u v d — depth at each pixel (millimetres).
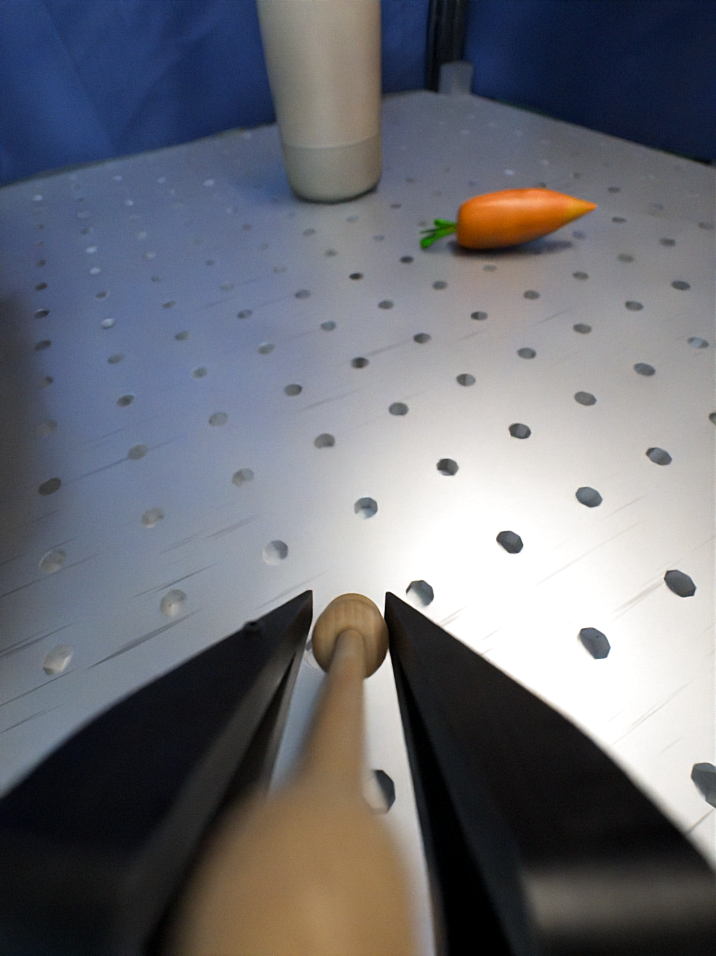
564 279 300
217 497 203
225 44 524
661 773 128
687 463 197
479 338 265
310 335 279
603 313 272
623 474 195
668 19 388
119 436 233
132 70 493
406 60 628
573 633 154
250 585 174
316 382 249
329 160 373
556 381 236
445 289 302
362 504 203
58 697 152
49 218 437
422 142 505
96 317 311
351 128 356
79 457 225
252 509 197
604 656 151
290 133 366
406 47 616
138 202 447
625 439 208
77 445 230
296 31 304
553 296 288
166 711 54
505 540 191
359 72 329
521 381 238
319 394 243
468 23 584
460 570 172
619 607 159
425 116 576
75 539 193
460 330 271
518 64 556
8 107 479
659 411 217
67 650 170
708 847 117
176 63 508
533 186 404
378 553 179
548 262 315
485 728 52
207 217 410
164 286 332
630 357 244
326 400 239
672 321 262
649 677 144
